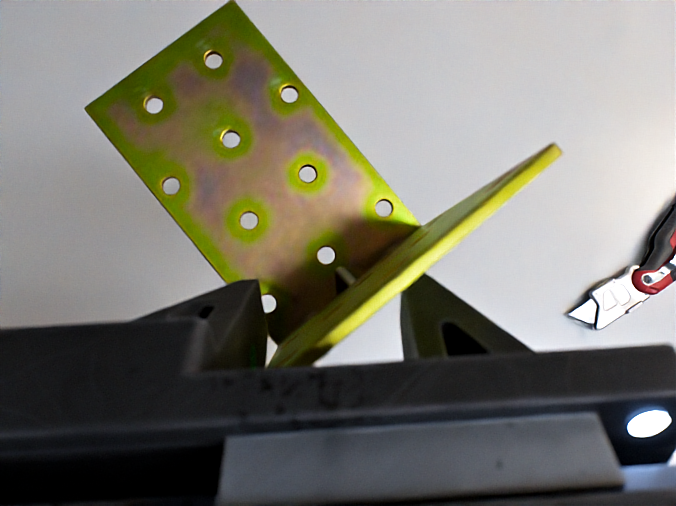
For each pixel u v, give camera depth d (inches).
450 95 19.10
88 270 17.29
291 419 2.29
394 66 19.16
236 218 6.90
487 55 19.46
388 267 4.31
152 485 2.58
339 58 19.08
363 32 19.30
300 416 2.30
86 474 2.57
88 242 17.44
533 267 18.23
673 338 18.12
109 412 2.35
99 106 6.90
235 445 2.32
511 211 18.52
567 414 2.35
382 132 18.71
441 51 19.37
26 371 2.55
